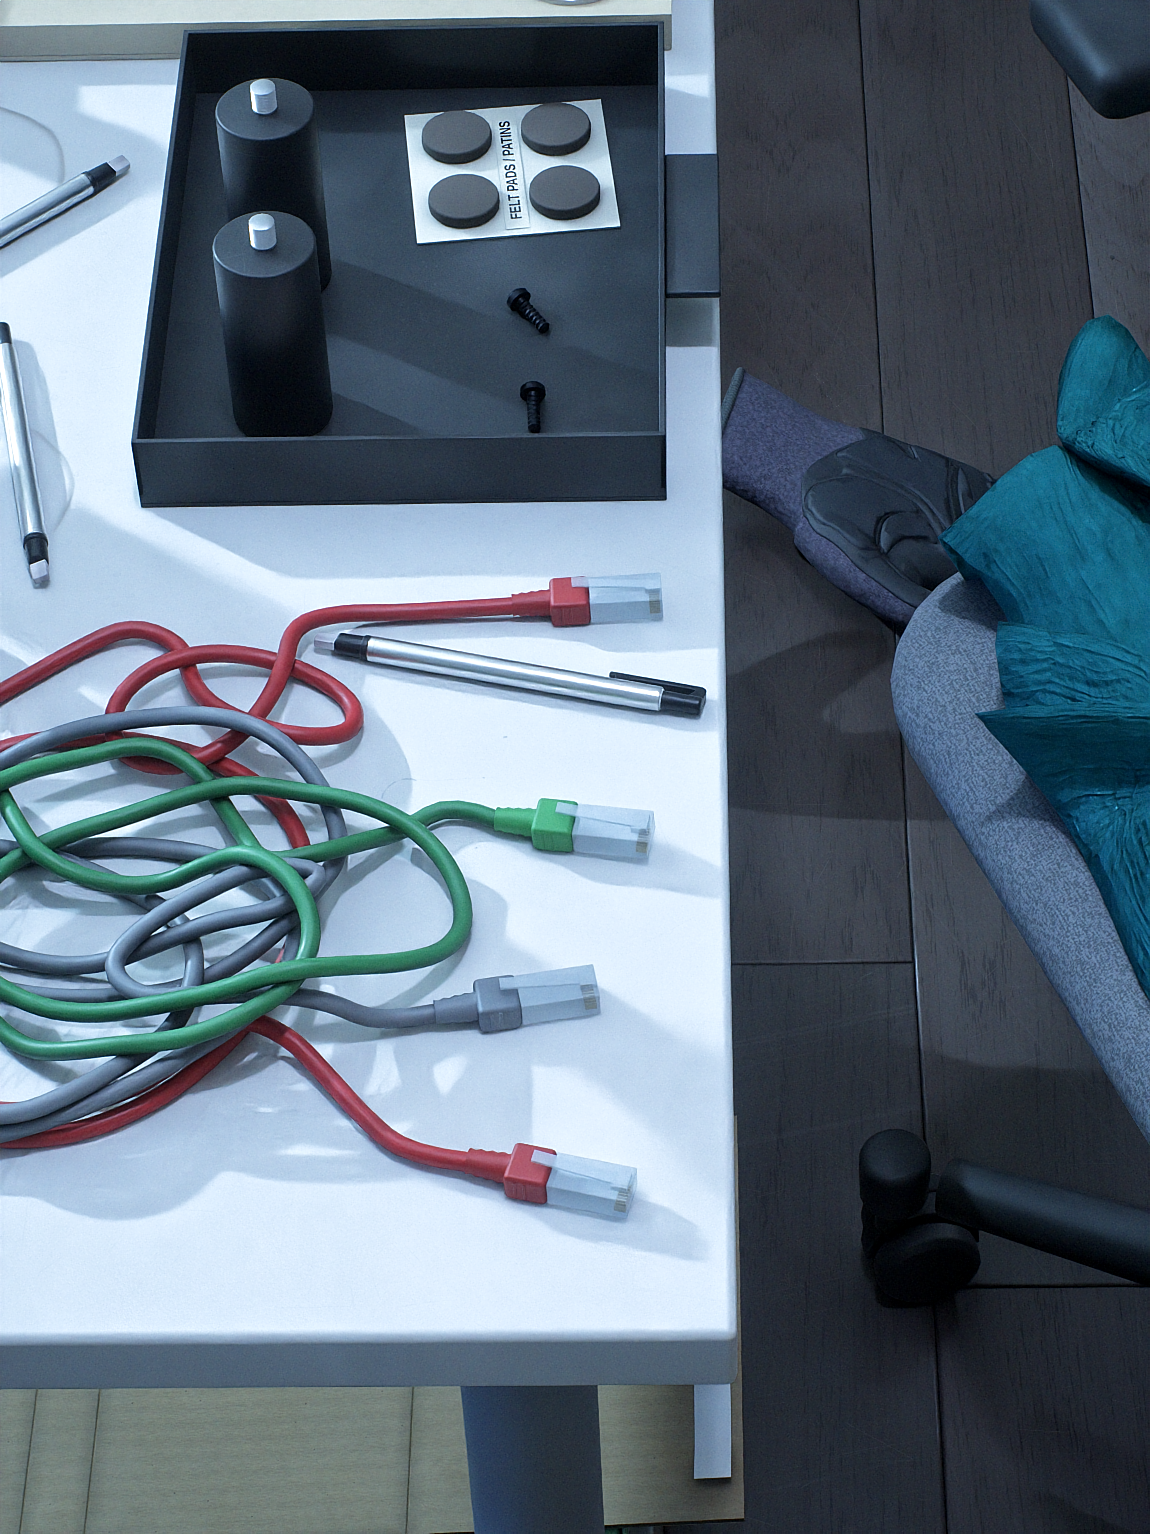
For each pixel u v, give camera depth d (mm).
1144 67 1423
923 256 2375
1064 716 1406
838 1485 1805
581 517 1232
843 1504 1799
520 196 1332
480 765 1163
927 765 1500
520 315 1293
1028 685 1456
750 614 2179
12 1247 1052
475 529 1230
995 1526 1789
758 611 2180
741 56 2510
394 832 1135
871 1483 1806
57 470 1253
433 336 1288
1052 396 2289
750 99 2481
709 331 1288
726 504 2238
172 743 1166
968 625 1523
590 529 1228
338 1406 1543
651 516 1231
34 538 1223
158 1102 1079
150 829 1151
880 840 2066
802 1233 1900
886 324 2335
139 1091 1073
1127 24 1437
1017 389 2294
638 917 1122
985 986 1998
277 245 1213
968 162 2433
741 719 2127
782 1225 1903
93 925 1126
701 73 1378
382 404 1267
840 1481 1807
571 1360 1036
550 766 1162
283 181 1261
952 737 1491
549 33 1355
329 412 1260
